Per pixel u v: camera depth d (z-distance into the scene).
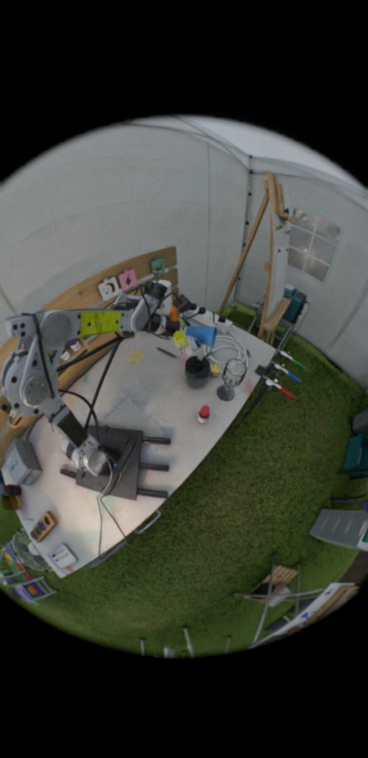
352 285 0.687
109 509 0.370
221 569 0.617
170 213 0.559
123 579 0.535
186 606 0.364
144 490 0.393
